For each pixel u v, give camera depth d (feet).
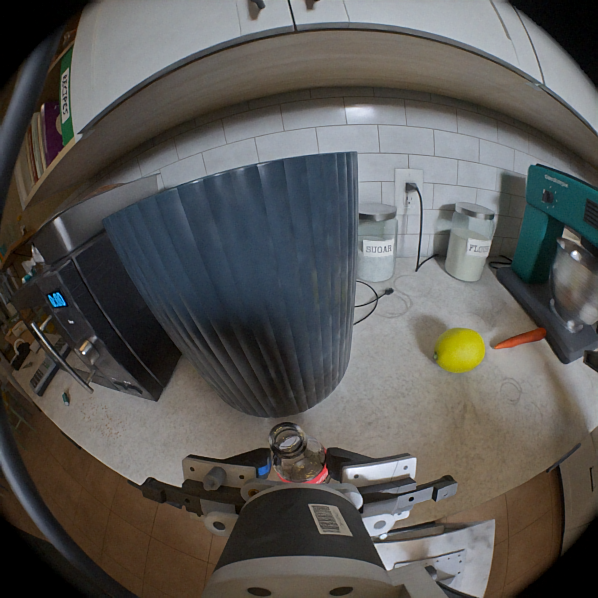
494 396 0.804
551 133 0.684
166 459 0.808
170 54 0.397
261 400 0.740
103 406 1.050
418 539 1.005
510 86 0.404
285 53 0.587
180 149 1.527
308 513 0.168
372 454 0.773
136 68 0.403
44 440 2.731
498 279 1.543
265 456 0.460
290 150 1.542
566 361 0.681
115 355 0.808
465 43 0.251
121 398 1.113
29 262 2.483
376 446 0.799
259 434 0.923
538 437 0.514
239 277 0.423
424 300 1.499
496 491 0.437
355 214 0.560
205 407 1.063
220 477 0.277
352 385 1.075
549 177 0.709
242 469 0.306
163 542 1.728
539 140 0.897
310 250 0.459
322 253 0.485
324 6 0.278
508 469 0.487
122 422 0.965
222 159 1.603
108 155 1.240
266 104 1.297
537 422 0.576
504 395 0.784
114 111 0.580
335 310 0.628
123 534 1.583
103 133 0.755
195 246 0.369
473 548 0.653
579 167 0.754
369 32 0.380
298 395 0.762
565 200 0.626
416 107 1.166
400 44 0.433
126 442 0.859
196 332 0.517
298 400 0.787
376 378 1.081
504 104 0.705
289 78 0.934
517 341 0.947
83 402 1.060
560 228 0.879
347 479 0.301
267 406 0.773
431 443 0.741
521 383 0.788
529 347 0.936
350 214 0.521
